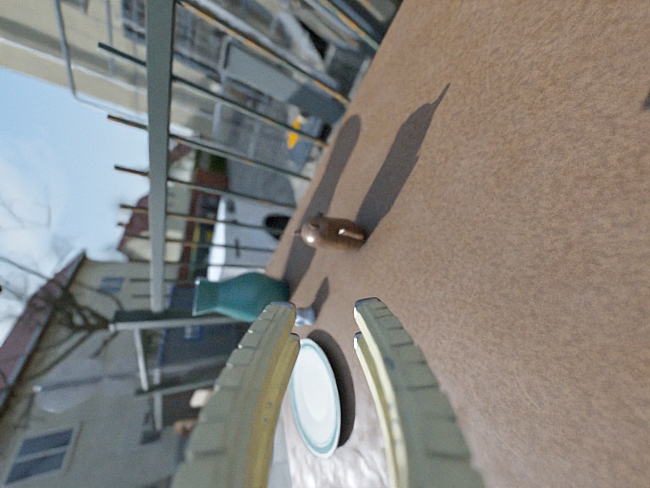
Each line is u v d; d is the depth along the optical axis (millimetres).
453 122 243
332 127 1911
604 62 151
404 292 271
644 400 123
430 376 93
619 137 142
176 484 66
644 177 132
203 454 73
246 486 67
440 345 226
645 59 136
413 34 308
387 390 96
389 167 318
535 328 167
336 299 389
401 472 72
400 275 279
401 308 272
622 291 134
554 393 154
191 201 6330
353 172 391
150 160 455
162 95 383
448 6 264
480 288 201
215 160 8738
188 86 388
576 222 155
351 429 319
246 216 1366
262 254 1170
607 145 146
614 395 132
